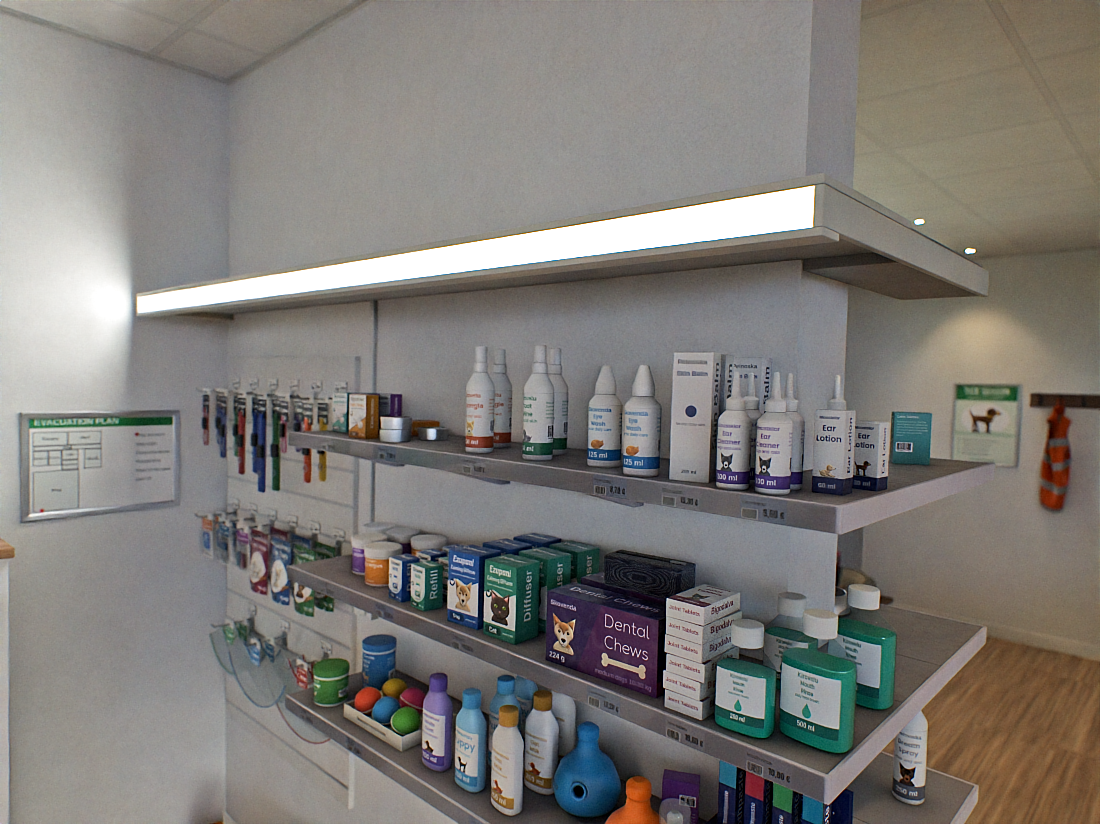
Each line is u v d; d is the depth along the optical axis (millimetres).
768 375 1176
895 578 5967
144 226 2371
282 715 2157
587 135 1455
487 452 1344
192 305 2041
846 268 1126
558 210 1511
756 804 1108
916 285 1291
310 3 1994
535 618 1293
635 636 1077
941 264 1168
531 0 1555
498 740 1301
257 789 2484
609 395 1164
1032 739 3893
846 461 931
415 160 1838
